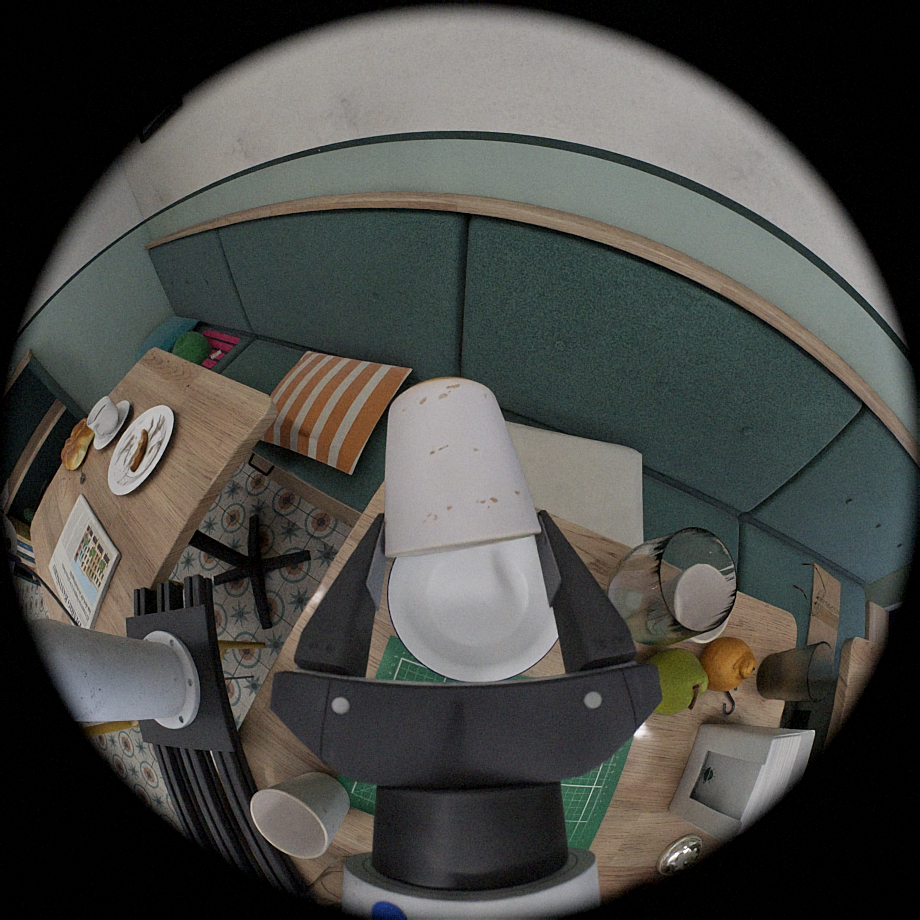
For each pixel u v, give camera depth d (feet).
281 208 1.720
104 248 1.964
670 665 0.754
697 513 2.182
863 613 1.380
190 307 3.436
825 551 1.721
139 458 1.316
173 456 1.377
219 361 3.156
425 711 0.250
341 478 2.338
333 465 2.194
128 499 1.221
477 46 0.634
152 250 2.652
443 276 1.858
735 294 1.073
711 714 0.763
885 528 1.079
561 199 1.318
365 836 0.572
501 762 0.204
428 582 1.094
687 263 1.124
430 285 1.950
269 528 3.698
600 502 1.878
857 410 0.929
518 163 1.223
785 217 0.686
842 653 0.754
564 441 2.162
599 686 0.260
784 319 0.994
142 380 1.770
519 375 2.244
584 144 0.988
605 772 0.705
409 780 0.190
